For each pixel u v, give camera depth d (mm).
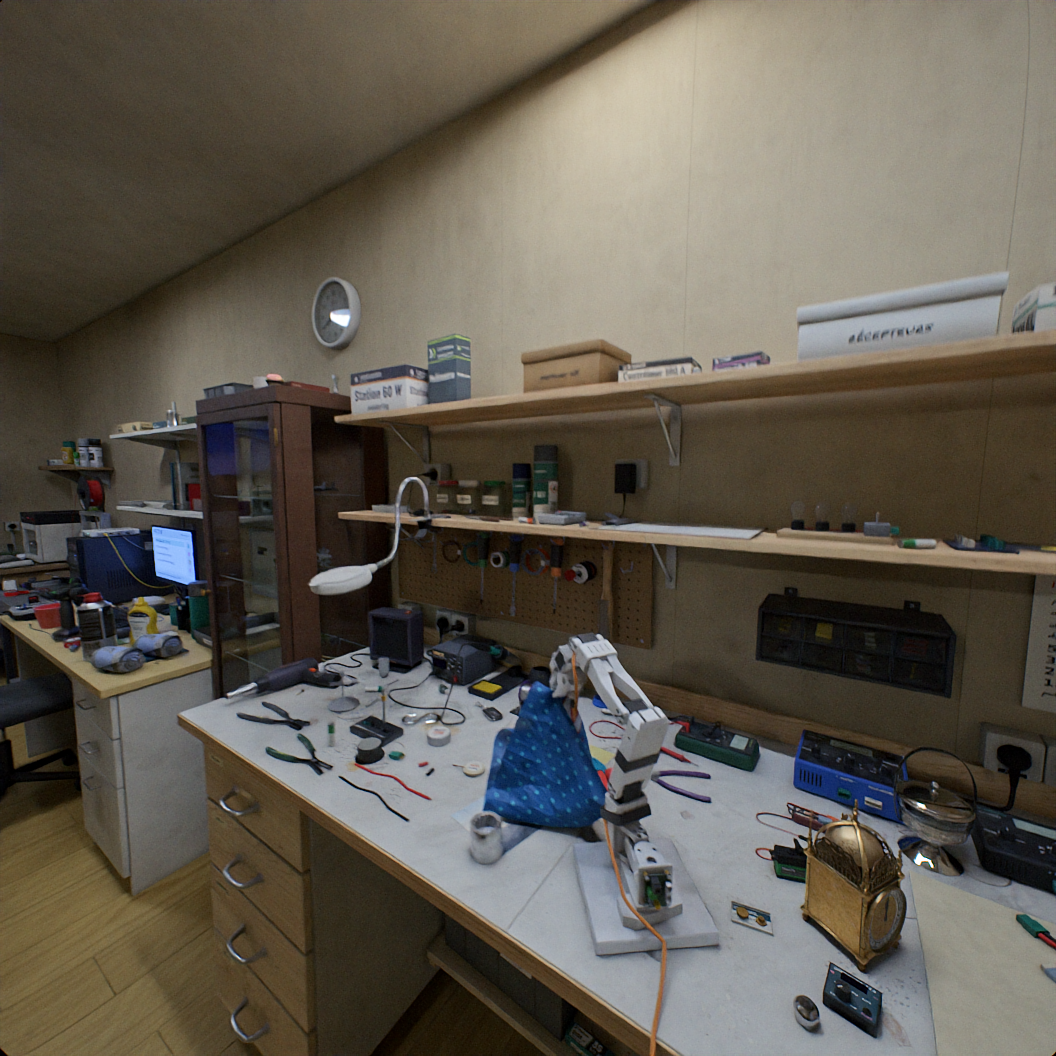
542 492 1215
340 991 1024
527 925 608
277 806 965
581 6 1079
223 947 1174
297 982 975
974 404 834
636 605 1184
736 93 997
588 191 1196
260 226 2002
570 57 1194
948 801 699
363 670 1413
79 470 3248
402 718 1111
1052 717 816
